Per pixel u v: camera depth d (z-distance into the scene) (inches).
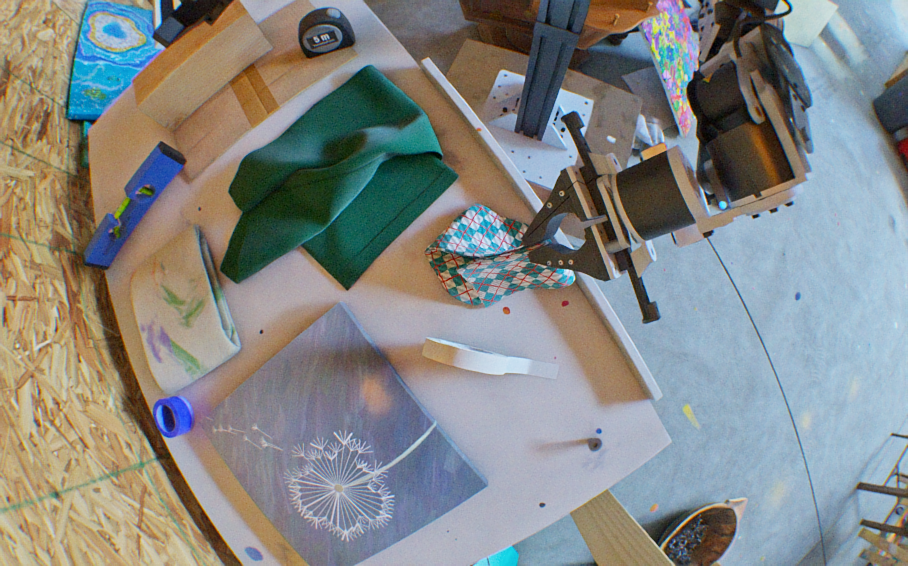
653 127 47.50
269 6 18.28
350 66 17.37
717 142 7.47
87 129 19.16
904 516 33.60
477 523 14.70
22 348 9.38
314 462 14.42
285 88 17.15
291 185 15.60
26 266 11.14
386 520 14.09
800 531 40.62
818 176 48.29
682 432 44.09
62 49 15.98
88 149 18.97
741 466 43.06
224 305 15.67
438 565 14.44
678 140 48.93
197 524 15.34
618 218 9.83
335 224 16.09
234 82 17.36
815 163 48.60
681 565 39.83
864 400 43.12
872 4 58.76
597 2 29.15
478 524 14.69
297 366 14.92
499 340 15.65
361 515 14.12
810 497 41.47
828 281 46.03
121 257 16.42
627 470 14.86
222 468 15.03
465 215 15.72
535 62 19.91
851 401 43.29
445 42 51.29
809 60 51.82
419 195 16.27
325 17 14.83
